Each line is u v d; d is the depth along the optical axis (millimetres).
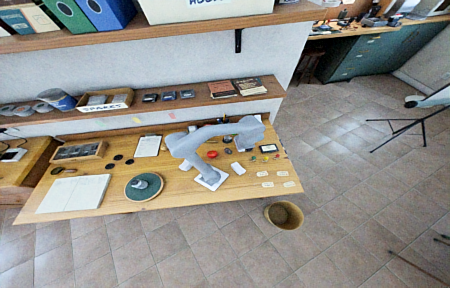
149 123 983
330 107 2143
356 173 1529
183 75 673
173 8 328
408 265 1087
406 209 1304
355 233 1223
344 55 2002
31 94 683
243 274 1115
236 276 1111
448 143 1670
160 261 1195
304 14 351
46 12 354
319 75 2532
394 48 2086
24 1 330
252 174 806
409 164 1553
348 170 1554
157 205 739
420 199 1345
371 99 2190
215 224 1329
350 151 1688
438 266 1074
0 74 584
